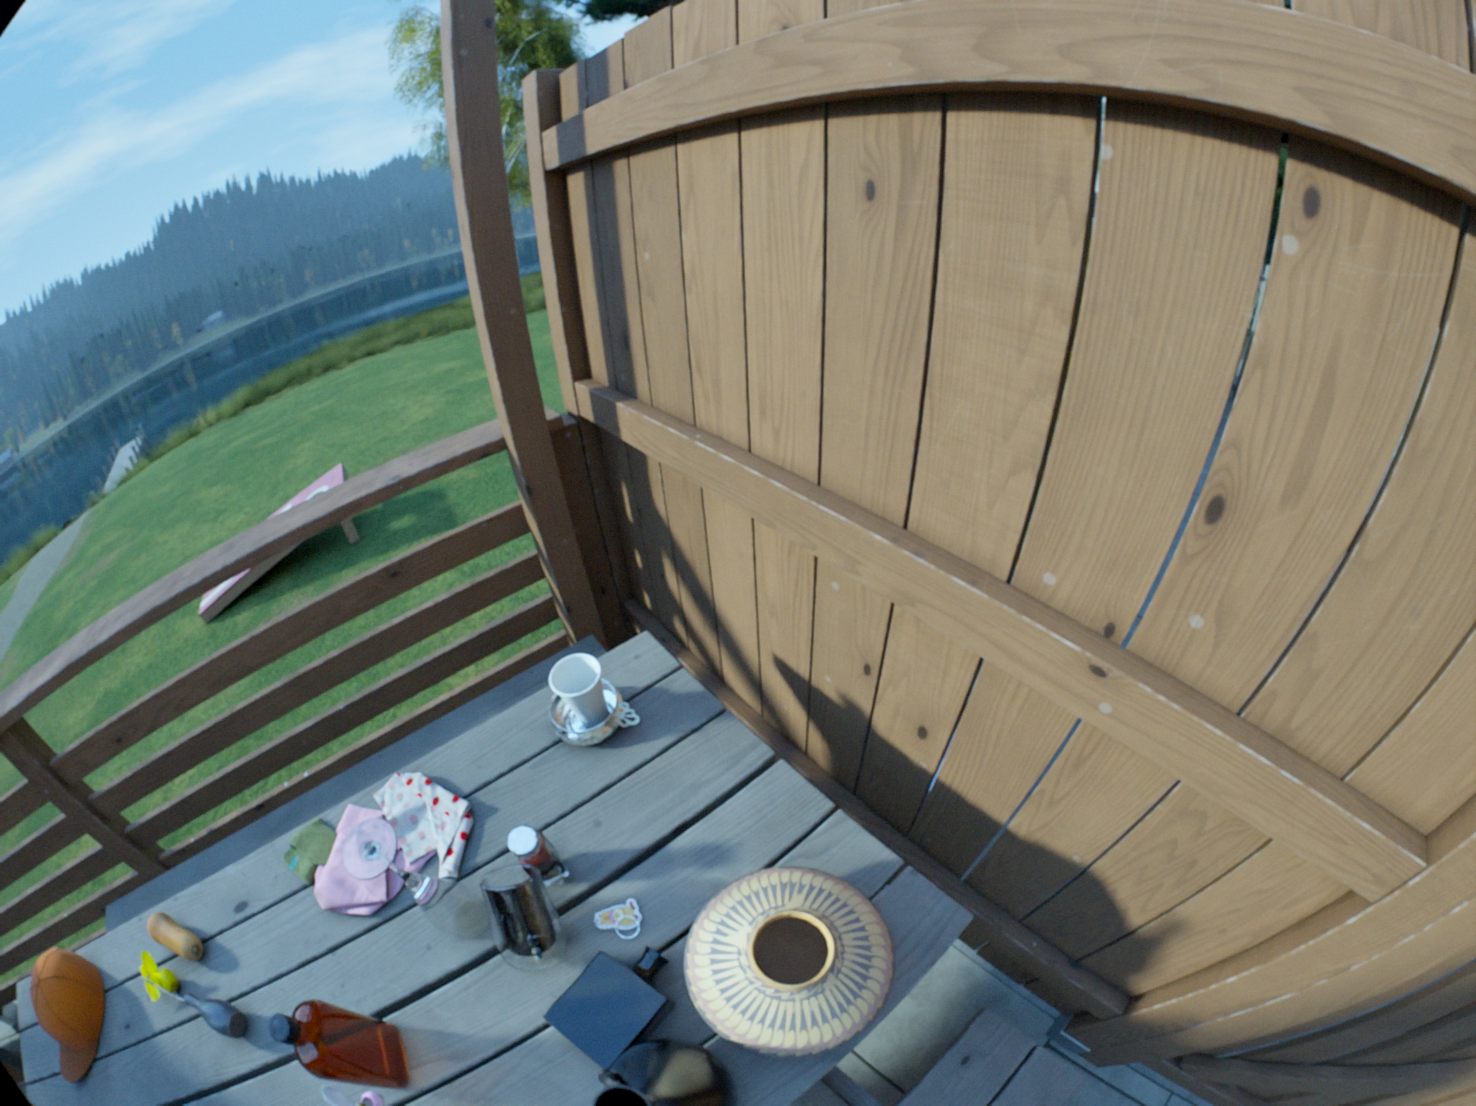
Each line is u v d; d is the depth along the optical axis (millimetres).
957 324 488
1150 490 407
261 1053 273
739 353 760
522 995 456
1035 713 617
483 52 597
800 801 701
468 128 669
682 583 1282
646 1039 427
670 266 788
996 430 509
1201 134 236
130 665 1580
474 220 773
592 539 1424
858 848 640
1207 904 474
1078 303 396
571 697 725
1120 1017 619
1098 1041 693
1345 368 232
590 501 1366
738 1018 399
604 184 821
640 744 779
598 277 977
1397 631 245
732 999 411
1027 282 413
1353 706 291
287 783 1000
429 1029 392
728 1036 392
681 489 1079
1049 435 473
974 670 673
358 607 1026
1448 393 166
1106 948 657
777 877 535
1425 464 198
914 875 602
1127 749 522
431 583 2247
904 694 810
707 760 758
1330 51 110
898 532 659
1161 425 376
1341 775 307
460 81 606
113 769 1077
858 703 921
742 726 808
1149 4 182
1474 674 181
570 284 1061
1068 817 634
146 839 642
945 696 738
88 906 436
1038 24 247
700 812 693
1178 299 319
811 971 502
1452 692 201
